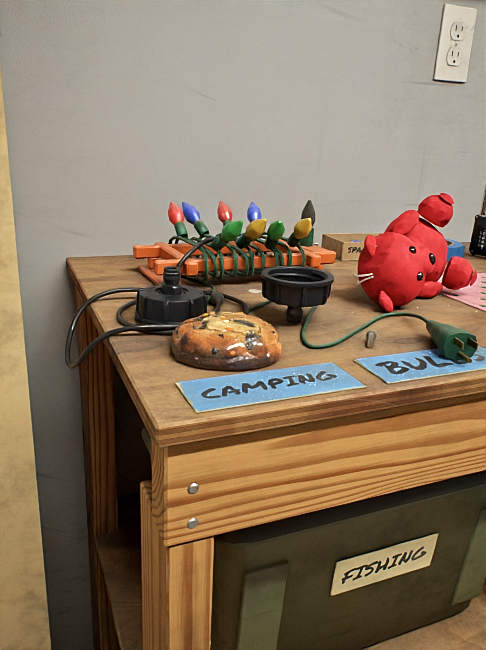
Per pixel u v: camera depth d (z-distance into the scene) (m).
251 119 0.863
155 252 0.740
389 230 0.705
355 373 0.468
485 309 0.660
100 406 0.818
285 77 0.863
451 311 0.651
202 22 0.792
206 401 0.404
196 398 0.407
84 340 0.782
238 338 0.462
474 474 0.624
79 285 0.696
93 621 1.020
